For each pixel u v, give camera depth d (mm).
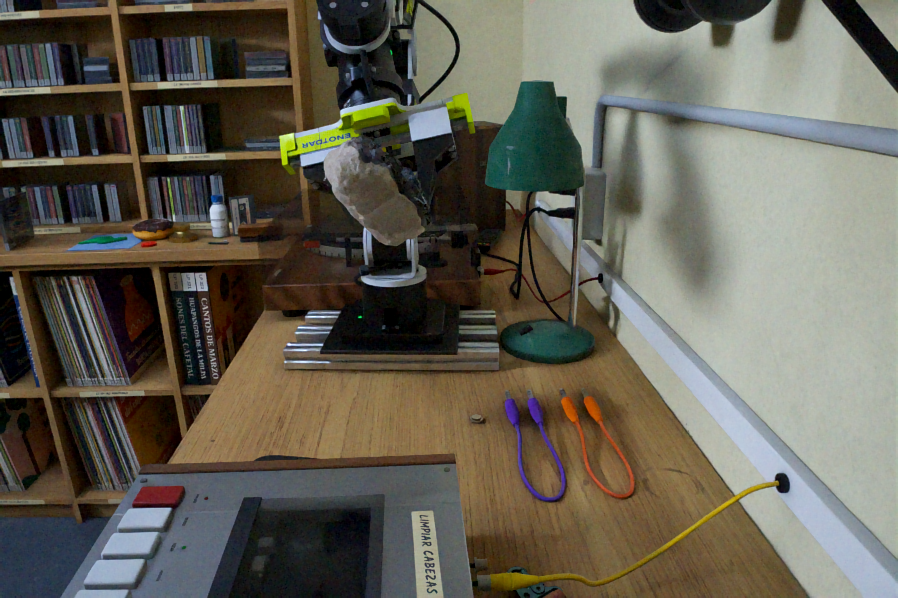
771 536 543
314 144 604
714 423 654
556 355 890
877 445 409
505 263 1367
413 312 892
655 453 678
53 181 1824
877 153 403
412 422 747
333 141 602
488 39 1759
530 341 919
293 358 881
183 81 1587
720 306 635
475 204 1583
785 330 519
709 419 665
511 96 1814
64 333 1630
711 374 643
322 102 1795
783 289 520
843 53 431
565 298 1152
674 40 726
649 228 831
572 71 1215
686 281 718
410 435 720
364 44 580
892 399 395
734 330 607
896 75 341
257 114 1790
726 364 625
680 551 536
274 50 1735
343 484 493
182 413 1681
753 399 573
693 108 649
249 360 914
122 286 1721
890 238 394
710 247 654
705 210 663
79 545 1702
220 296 1691
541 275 1284
